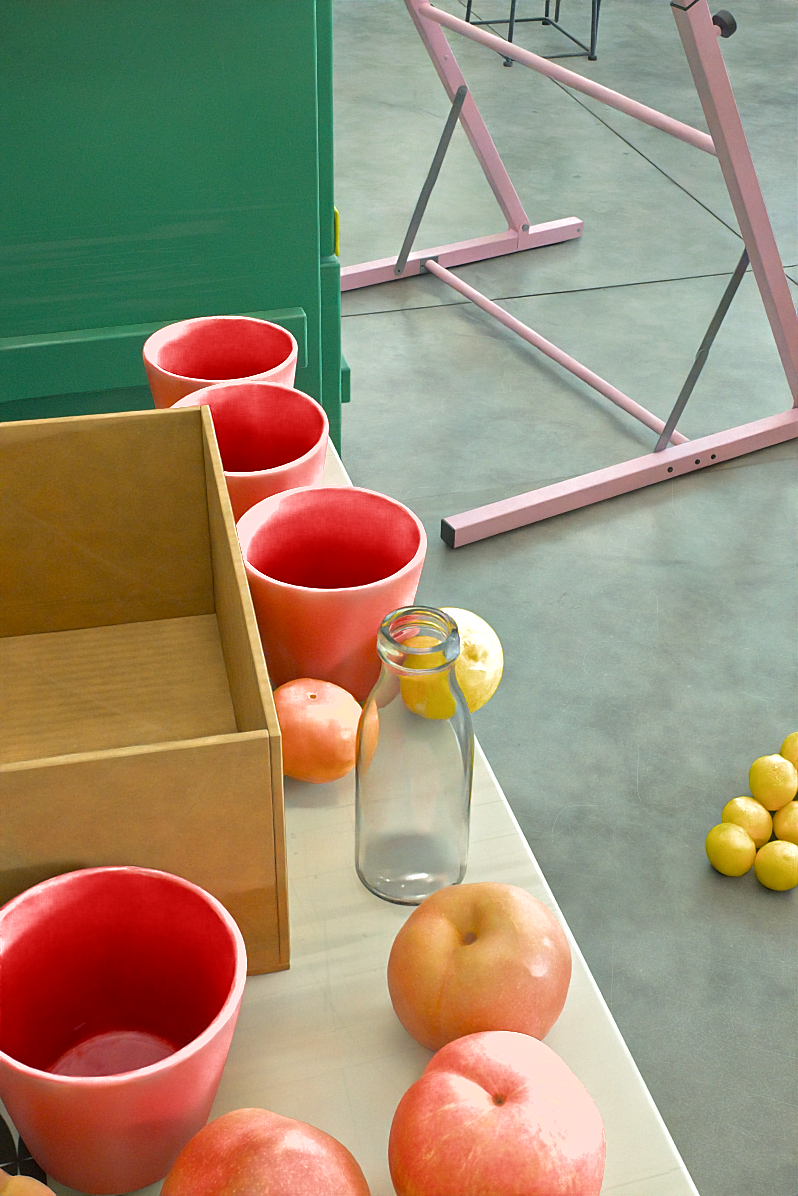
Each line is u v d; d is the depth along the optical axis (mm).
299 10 1261
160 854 606
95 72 1244
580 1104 540
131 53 1243
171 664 840
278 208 1363
